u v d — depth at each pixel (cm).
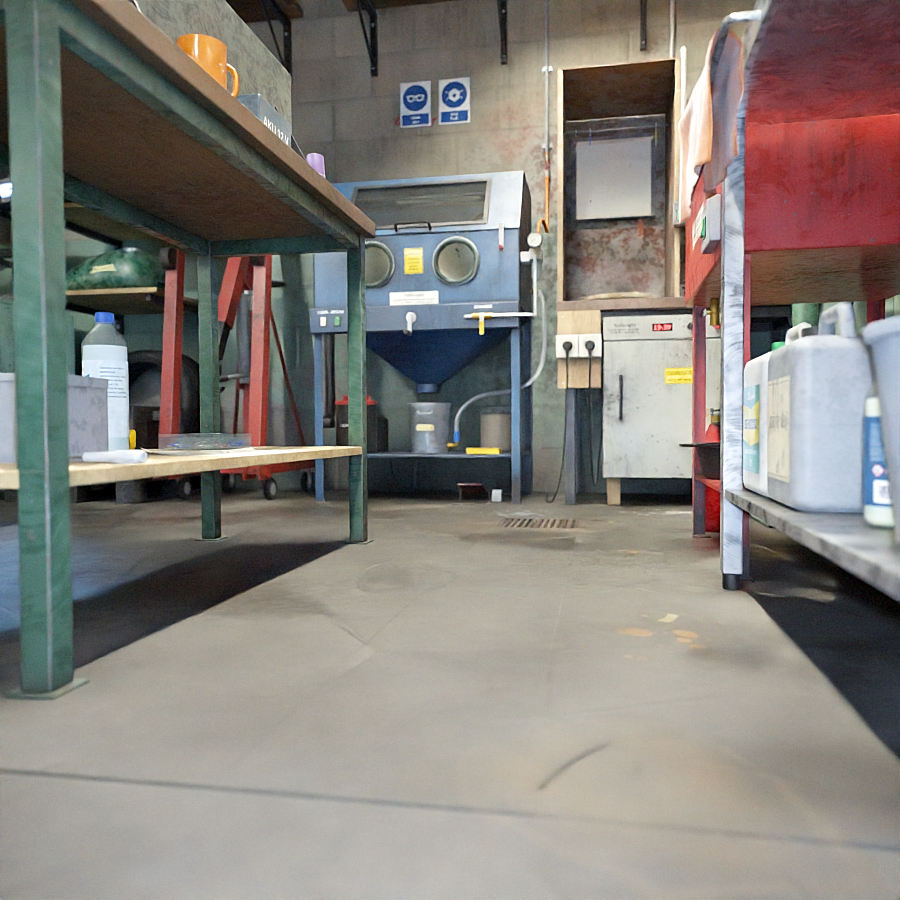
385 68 378.9
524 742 75.9
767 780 67.6
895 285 188.2
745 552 153.7
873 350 76.5
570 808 62.7
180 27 142.1
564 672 97.4
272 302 393.0
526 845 57.2
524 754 73.1
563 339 301.3
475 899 50.8
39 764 71.9
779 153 148.7
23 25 88.4
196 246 207.1
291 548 200.3
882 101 137.0
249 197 174.1
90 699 89.0
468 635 115.1
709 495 226.1
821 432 103.4
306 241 208.8
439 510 291.1
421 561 179.4
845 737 76.9
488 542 208.7
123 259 342.0
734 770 69.6
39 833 59.6
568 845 57.2
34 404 89.5
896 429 72.9
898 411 72.1
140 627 121.2
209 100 123.0
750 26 110.3
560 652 106.1
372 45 376.5
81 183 161.7
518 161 368.2
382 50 378.9
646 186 354.1
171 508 305.0
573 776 68.5
